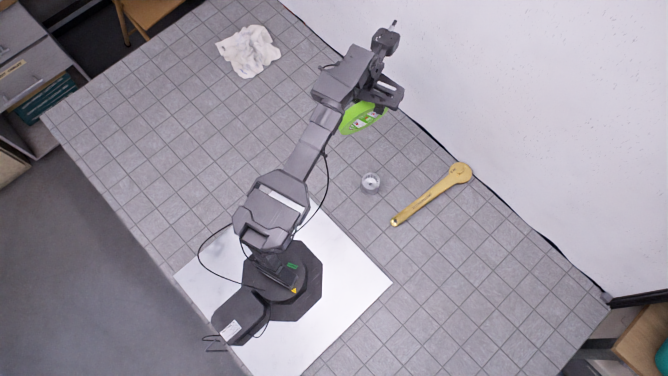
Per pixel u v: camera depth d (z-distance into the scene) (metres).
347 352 1.088
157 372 1.809
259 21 1.413
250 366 1.063
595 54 0.698
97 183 1.232
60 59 1.761
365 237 1.183
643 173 0.783
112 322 1.873
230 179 1.237
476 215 1.203
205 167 1.248
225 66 1.358
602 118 0.775
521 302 1.128
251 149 1.267
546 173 0.995
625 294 1.075
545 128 0.902
